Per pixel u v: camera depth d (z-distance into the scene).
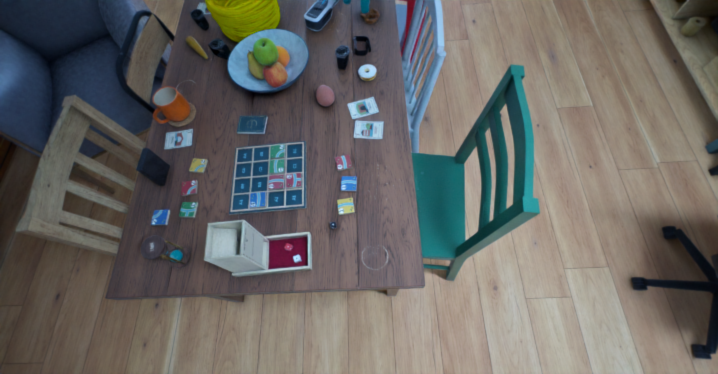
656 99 1.906
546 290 1.538
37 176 0.884
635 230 1.619
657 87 1.938
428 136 1.911
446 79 2.066
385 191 0.991
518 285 1.555
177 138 1.120
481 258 1.616
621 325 1.460
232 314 1.590
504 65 2.079
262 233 0.965
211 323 1.580
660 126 1.835
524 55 2.100
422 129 1.932
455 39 2.193
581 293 1.523
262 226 0.973
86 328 1.610
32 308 1.667
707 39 1.904
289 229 0.964
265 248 0.935
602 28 2.145
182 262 0.925
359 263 0.911
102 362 1.544
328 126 1.098
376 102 1.124
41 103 1.505
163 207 1.020
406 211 0.962
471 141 1.176
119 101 1.565
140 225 1.001
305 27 1.290
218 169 1.061
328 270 0.909
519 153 0.827
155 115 1.064
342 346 1.502
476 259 1.615
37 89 1.506
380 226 0.949
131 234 0.991
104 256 1.752
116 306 1.643
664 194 1.681
